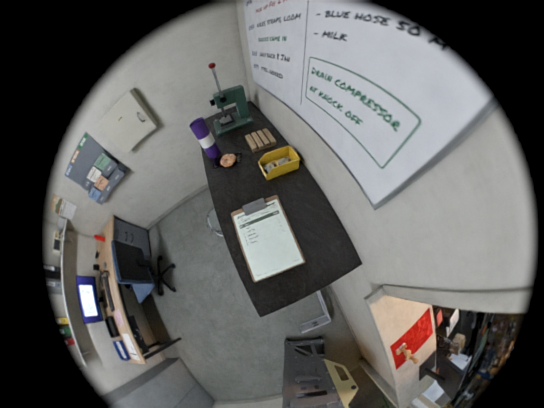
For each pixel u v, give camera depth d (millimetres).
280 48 197
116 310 574
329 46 112
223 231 599
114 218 824
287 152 656
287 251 583
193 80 420
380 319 435
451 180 123
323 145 447
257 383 1132
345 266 577
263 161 645
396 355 390
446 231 169
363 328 894
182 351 1167
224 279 1411
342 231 608
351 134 287
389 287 423
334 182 518
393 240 347
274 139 675
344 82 182
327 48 120
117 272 537
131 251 794
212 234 1509
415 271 290
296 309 1365
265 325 1321
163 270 1397
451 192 132
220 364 1175
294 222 612
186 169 1178
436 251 207
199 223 1534
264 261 573
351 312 1053
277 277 565
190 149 997
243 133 731
